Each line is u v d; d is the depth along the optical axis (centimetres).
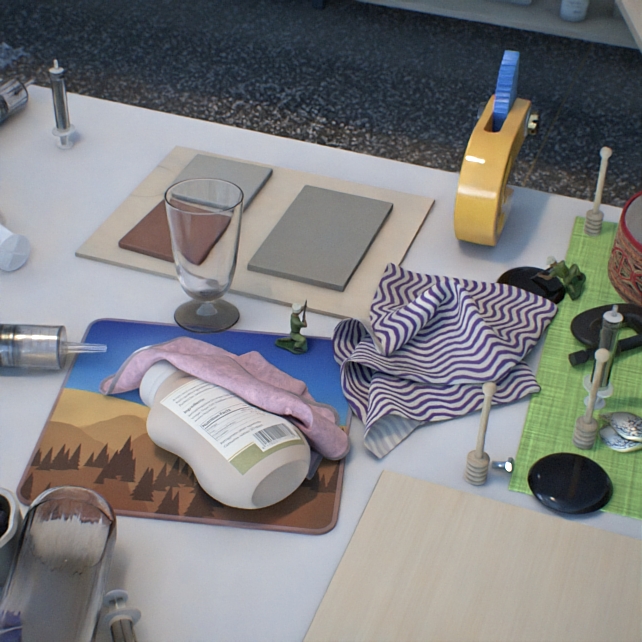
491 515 103.9
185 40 363.7
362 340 120.7
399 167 151.5
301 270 130.6
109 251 134.1
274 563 99.5
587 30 327.9
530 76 349.9
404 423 112.9
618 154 314.5
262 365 115.1
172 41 363.0
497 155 129.5
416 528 102.5
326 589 97.5
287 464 101.6
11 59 349.0
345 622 94.4
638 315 124.4
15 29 367.1
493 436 112.4
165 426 105.7
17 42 359.8
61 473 106.7
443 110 331.8
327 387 116.8
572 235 139.7
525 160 310.9
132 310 126.5
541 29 330.4
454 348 119.6
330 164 151.7
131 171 149.1
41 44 359.1
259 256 132.6
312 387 116.8
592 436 110.3
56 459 108.0
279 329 124.5
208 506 103.9
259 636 93.6
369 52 360.2
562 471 107.1
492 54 361.1
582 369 120.3
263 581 98.0
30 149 152.9
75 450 109.0
